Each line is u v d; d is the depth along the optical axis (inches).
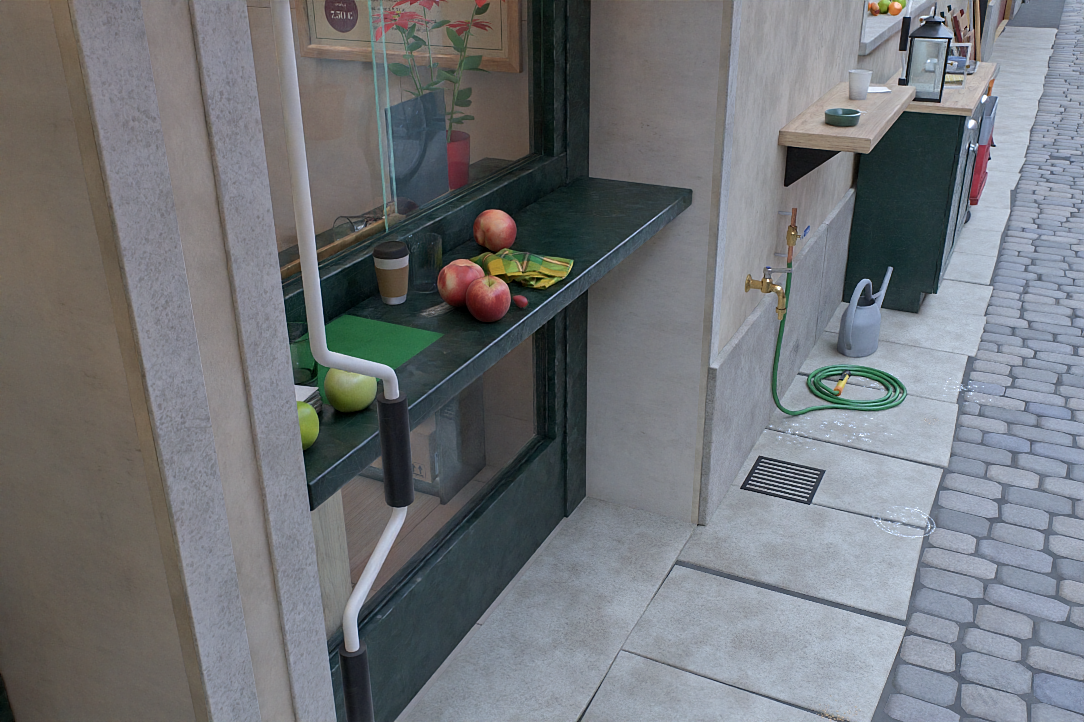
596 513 120.79
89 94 33.06
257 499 44.87
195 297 39.25
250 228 40.94
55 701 50.17
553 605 105.50
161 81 35.87
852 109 123.64
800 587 108.02
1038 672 96.49
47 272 37.54
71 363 39.01
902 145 166.03
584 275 79.29
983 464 130.30
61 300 37.80
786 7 112.85
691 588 108.03
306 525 48.07
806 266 145.37
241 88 39.08
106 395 38.81
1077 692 93.78
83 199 35.12
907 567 110.90
